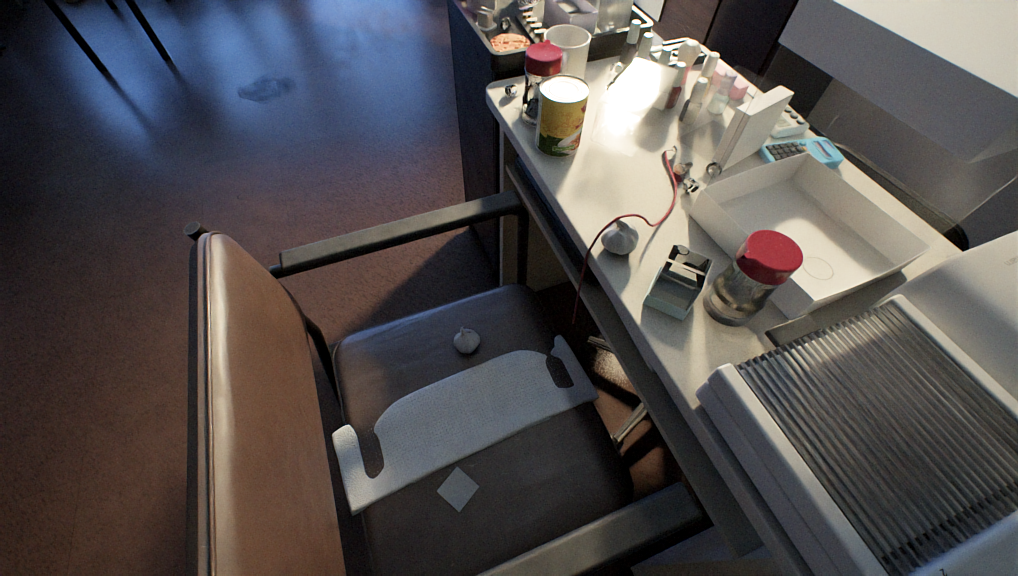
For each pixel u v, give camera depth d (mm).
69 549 1049
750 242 467
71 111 2024
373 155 1872
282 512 437
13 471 1146
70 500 1109
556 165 710
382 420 777
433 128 1981
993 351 444
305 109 2052
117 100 2076
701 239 624
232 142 1911
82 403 1250
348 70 2244
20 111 2020
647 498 503
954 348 444
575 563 464
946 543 351
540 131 700
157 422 1222
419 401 786
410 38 2434
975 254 478
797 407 409
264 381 505
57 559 1037
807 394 417
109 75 2195
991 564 332
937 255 612
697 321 548
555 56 676
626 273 589
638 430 1223
